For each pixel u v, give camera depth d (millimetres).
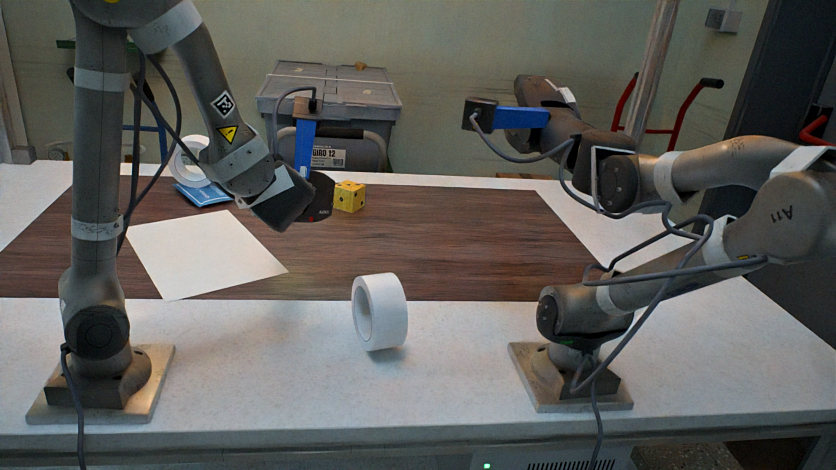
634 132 1495
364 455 717
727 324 967
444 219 1257
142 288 901
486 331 884
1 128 1279
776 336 946
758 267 478
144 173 1342
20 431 622
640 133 1498
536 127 773
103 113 550
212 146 636
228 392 711
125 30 551
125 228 695
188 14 550
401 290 778
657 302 504
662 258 573
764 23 1786
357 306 839
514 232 1228
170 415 667
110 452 670
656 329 933
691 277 533
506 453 1136
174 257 997
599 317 692
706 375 832
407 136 2260
